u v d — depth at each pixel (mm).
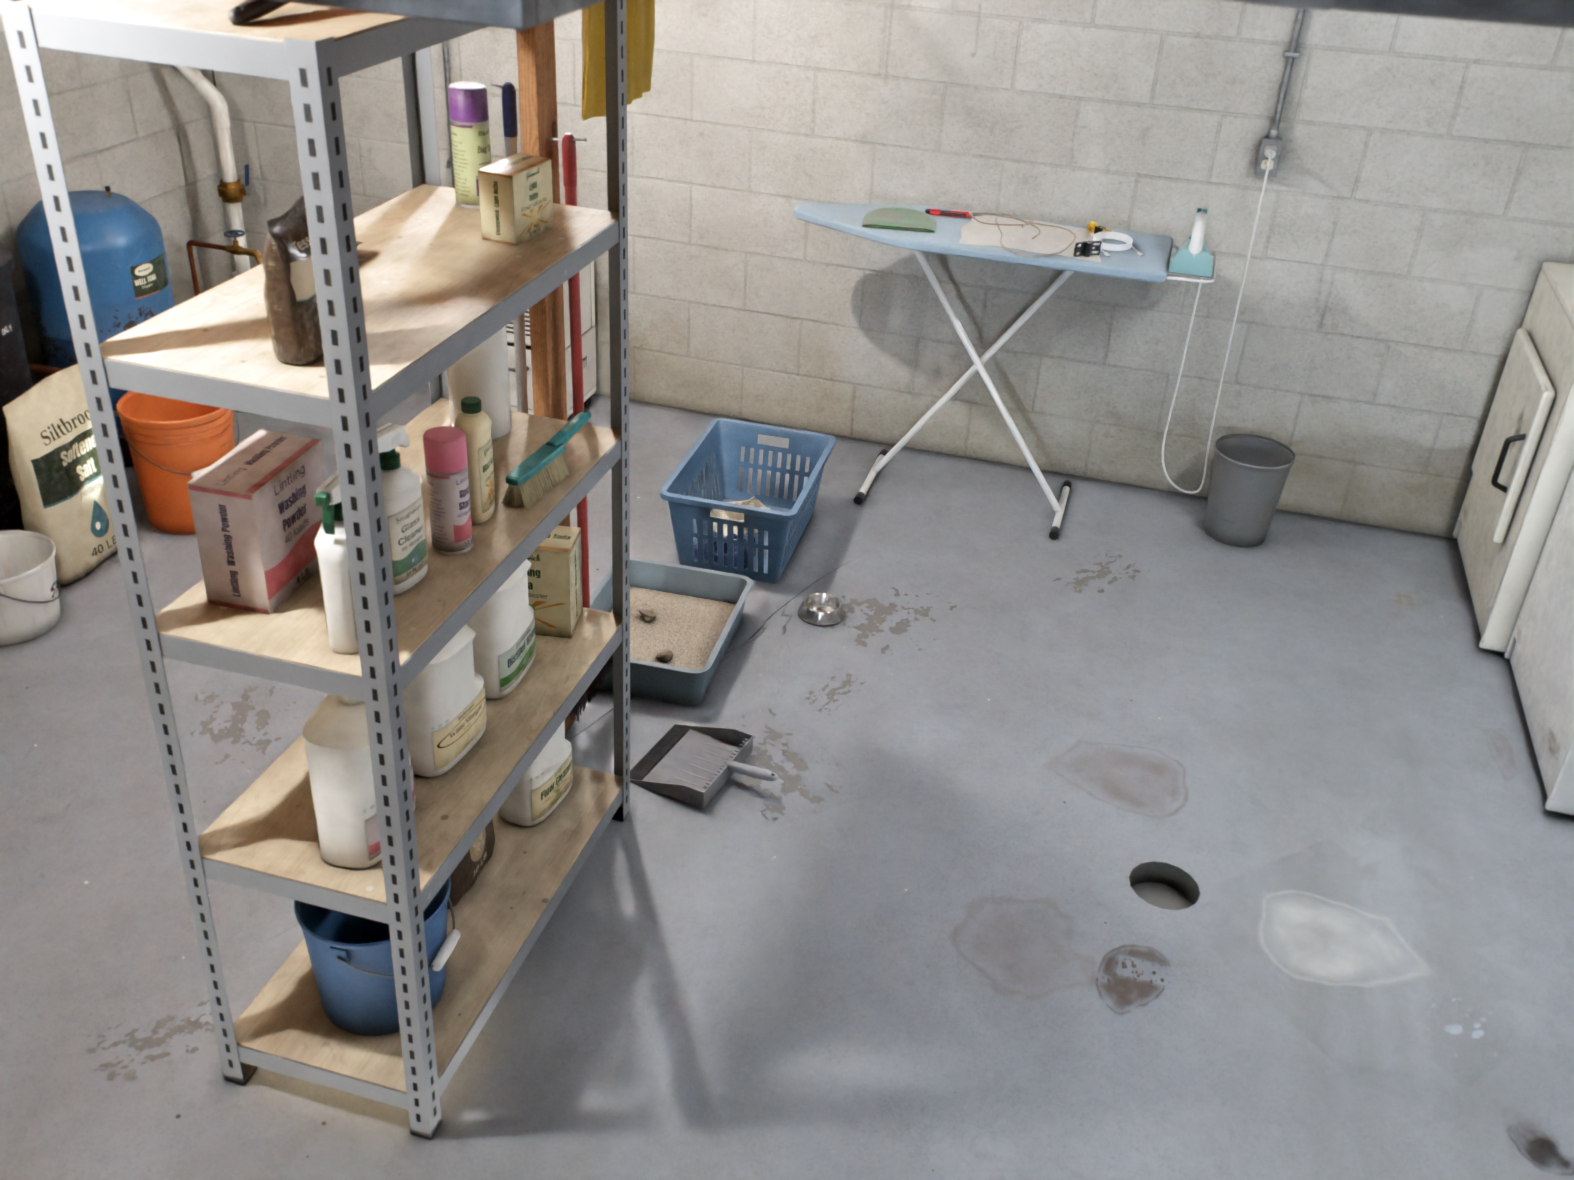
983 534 4434
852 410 4948
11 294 3763
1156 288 4458
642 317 5010
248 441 2167
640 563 3950
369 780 2201
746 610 3977
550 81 2717
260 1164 2409
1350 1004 2839
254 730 3407
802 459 4434
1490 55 3916
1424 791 3438
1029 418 4777
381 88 4885
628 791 3177
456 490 2251
